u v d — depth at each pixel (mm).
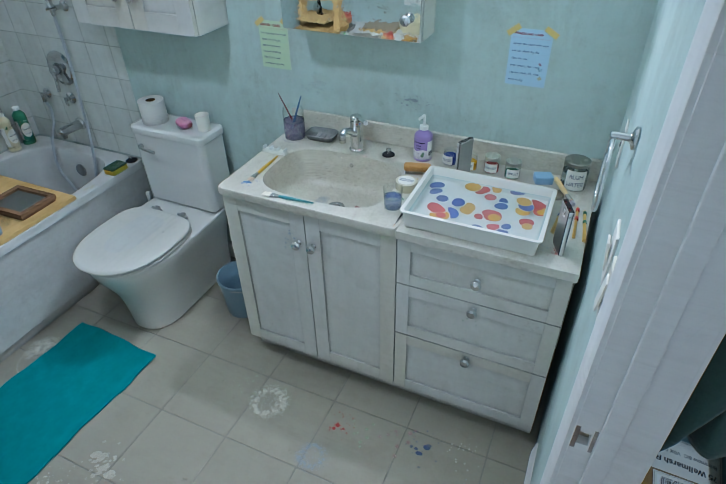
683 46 750
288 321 2119
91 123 2740
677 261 643
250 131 2333
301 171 2077
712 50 523
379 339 1949
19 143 2809
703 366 729
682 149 581
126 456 1932
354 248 1742
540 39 1640
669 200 617
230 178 1863
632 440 854
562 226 1449
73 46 2483
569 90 1690
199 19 1917
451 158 1886
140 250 2163
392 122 2017
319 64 2007
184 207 2508
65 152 2831
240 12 2022
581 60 1627
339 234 1724
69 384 2189
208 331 2424
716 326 682
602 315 780
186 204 2490
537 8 1597
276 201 1739
